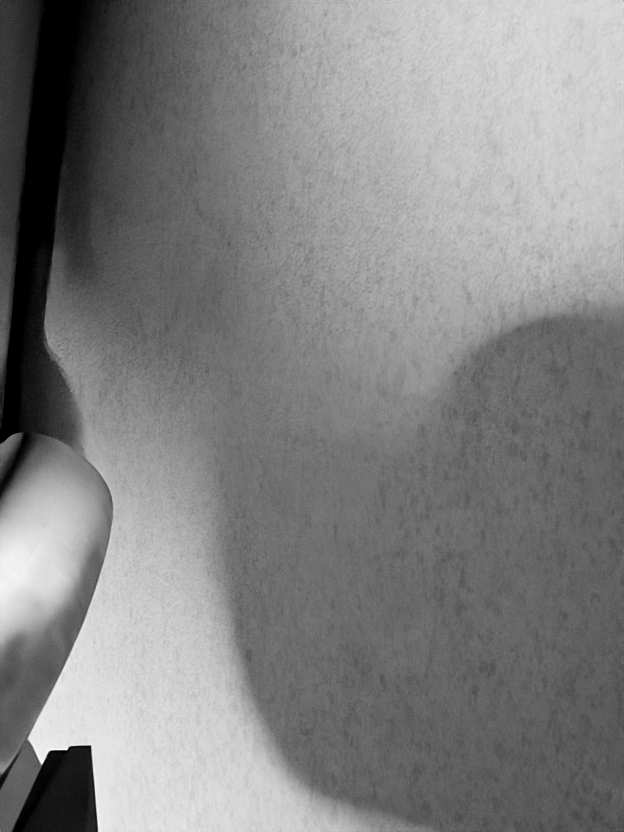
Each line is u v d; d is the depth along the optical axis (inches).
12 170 19.50
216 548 17.54
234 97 16.32
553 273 12.21
